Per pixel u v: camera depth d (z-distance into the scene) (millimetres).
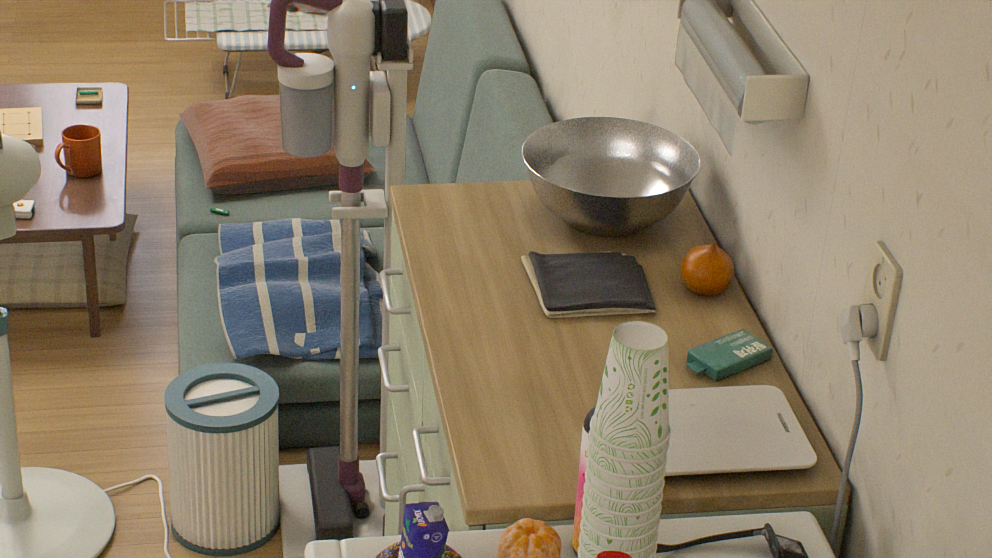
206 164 4067
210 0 5024
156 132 4752
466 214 2643
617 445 1726
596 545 1795
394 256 2723
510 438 2161
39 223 3699
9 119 4065
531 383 2265
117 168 3923
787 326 2338
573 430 2181
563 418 2202
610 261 2524
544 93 3891
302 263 3605
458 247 2557
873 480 2063
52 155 3962
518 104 3663
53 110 4156
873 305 2015
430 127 4255
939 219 1850
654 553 1817
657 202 2513
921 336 1908
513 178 3431
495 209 2660
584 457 1865
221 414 3180
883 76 1984
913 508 1952
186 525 3273
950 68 1811
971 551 1812
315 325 3520
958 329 1816
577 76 3550
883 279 1992
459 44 4021
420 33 4900
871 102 2021
